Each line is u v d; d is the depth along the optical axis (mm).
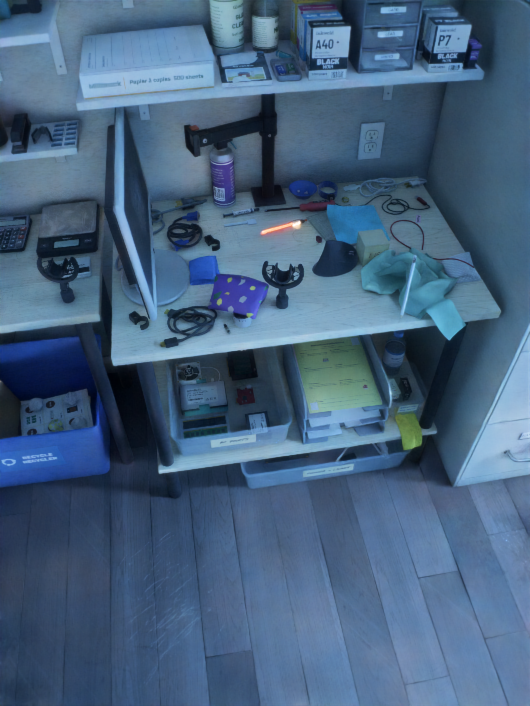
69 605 1671
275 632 1620
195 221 1647
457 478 1869
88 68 1212
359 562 1751
